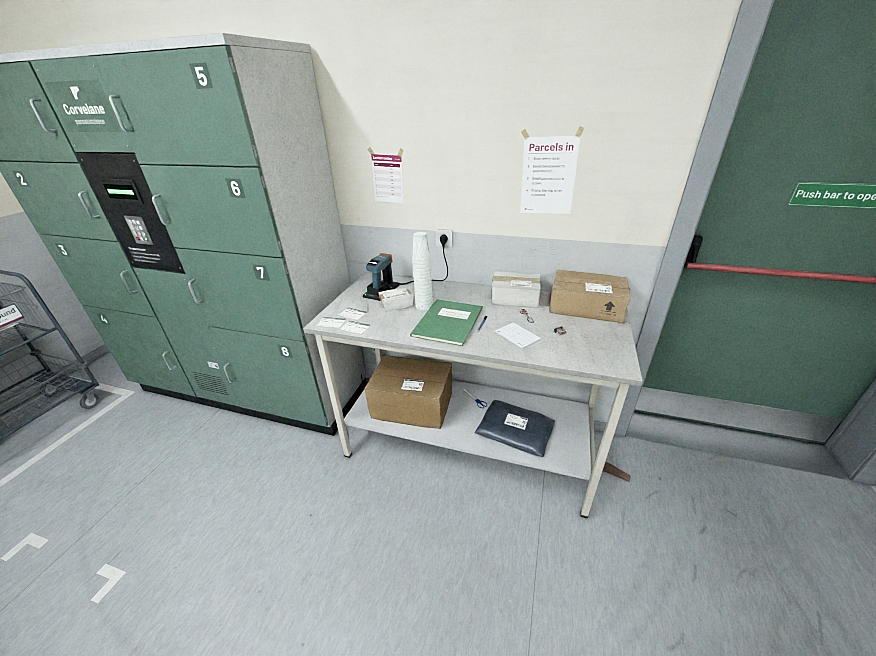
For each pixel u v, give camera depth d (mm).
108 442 2223
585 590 1498
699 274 1778
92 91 1424
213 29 1657
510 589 1510
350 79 1597
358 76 1582
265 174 1419
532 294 1648
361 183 1825
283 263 1584
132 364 2377
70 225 1858
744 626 1384
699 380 2055
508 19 1339
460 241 1829
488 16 1352
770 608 1428
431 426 1895
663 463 1977
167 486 1960
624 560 1586
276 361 1933
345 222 1964
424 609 1462
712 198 1607
